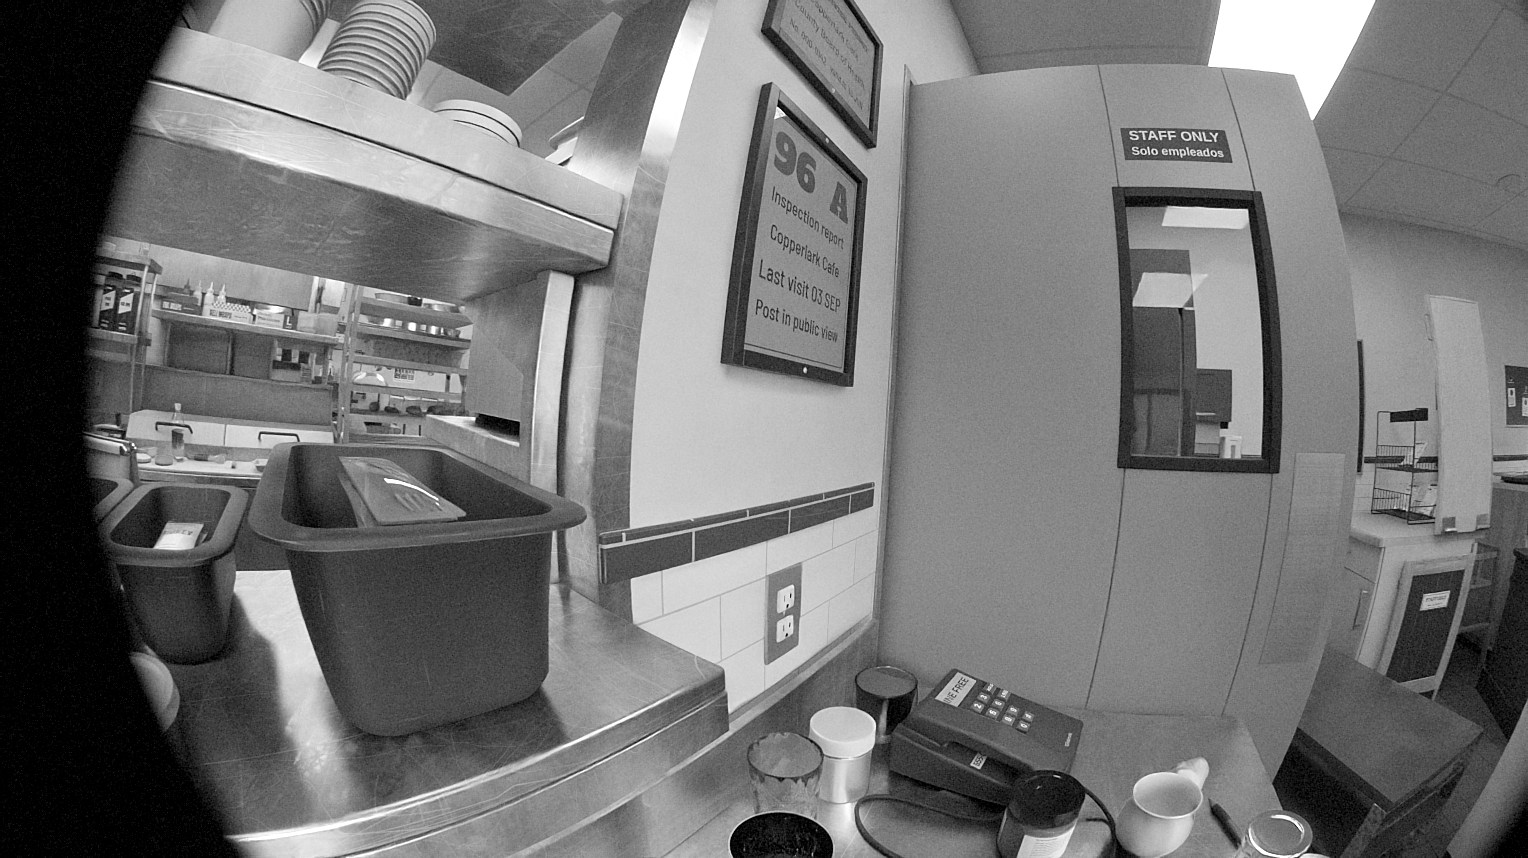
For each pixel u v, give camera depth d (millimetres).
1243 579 555
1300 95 528
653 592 349
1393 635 1011
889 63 763
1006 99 777
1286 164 553
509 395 483
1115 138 690
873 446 748
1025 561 708
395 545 102
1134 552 638
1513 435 1061
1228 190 601
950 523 765
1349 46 772
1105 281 691
